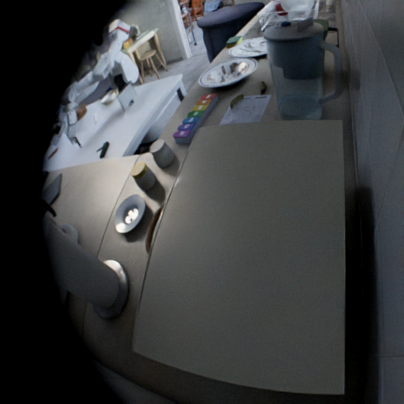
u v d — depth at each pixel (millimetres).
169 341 219
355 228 491
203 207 316
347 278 437
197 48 3353
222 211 313
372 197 341
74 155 926
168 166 592
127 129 978
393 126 214
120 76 1245
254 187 333
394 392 160
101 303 342
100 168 610
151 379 309
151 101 1102
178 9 2405
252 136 388
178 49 2929
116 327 355
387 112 236
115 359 314
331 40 1009
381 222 274
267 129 396
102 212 513
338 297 255
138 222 498
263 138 384
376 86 291
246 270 271
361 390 312
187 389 311
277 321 241
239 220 306
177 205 319
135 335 217
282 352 223
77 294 283
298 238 292
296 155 363
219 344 223
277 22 1175
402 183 189
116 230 484
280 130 394
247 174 345
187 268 269
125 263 439
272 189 330
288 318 243
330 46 468
